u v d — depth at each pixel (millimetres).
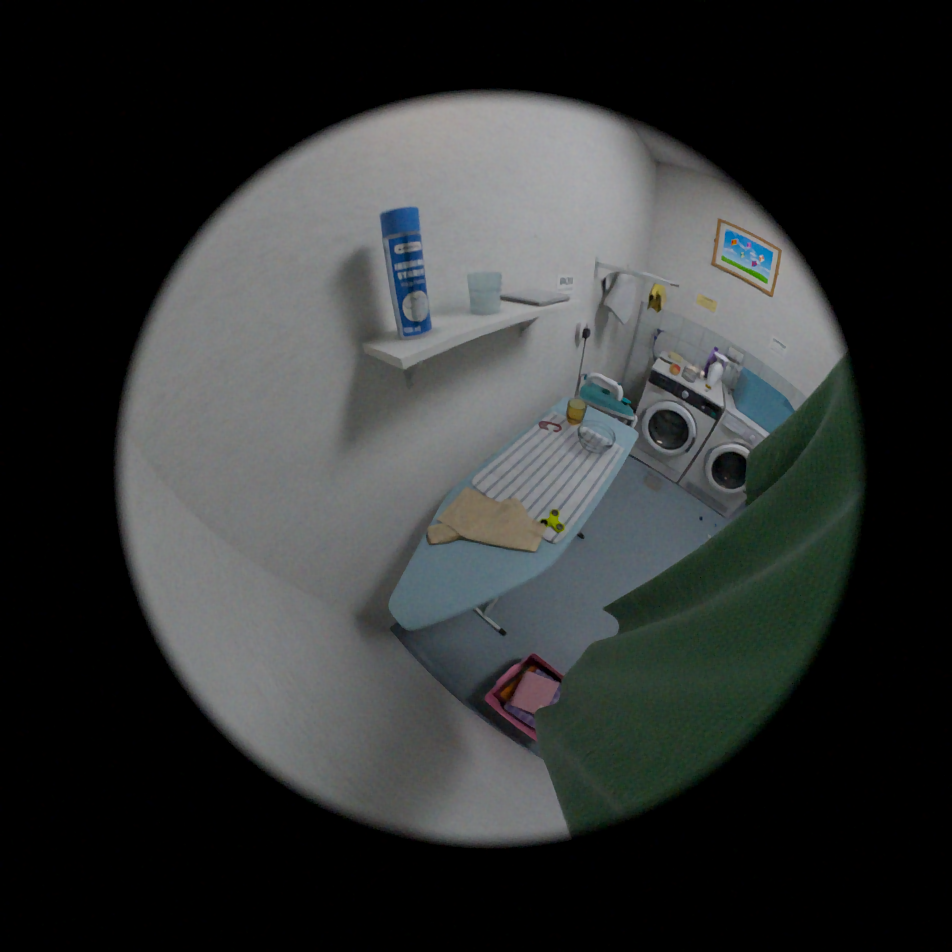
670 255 1170
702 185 498
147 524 102
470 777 287
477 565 621
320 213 192
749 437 1120
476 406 790
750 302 904
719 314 1185
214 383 216
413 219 241
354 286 330
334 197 185
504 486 781
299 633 376
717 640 116
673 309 1470
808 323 537
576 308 926
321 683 295
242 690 118
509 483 788
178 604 106
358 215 240
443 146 206
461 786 234
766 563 126
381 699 423
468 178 300
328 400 418
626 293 951
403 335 385
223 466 282
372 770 163
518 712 820
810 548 59
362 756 183
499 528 683
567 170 404
